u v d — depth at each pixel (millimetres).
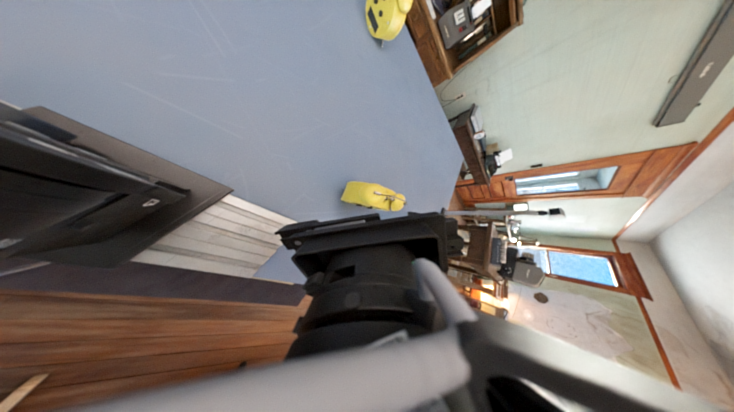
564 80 1287
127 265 556
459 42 1018
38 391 449
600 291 2567
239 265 190
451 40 931
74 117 141
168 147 178
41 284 457
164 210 147
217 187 173
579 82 1268
